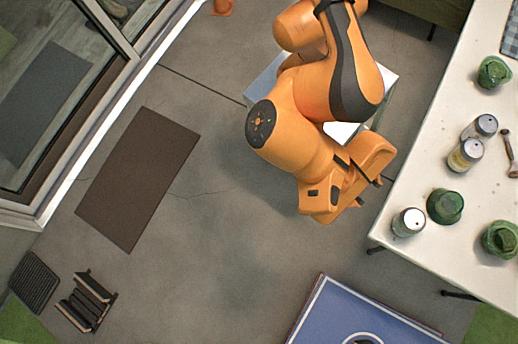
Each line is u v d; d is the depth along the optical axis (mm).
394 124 1747
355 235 1603
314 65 499
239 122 1896
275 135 468
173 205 1802
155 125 1970
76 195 1920
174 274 1682
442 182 908
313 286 1489
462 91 982
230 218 1730
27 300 1742
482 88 974
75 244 1821
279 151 481
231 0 2196
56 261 1806
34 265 1814
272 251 1644
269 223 1690
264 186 1756
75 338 1648
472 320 1445
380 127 1755
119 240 1778
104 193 1884
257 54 2024
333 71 457
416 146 954
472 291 805
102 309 1659
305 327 1370
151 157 1907
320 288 1412
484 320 1435
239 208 1740
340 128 1060
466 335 1429
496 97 958
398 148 1703
